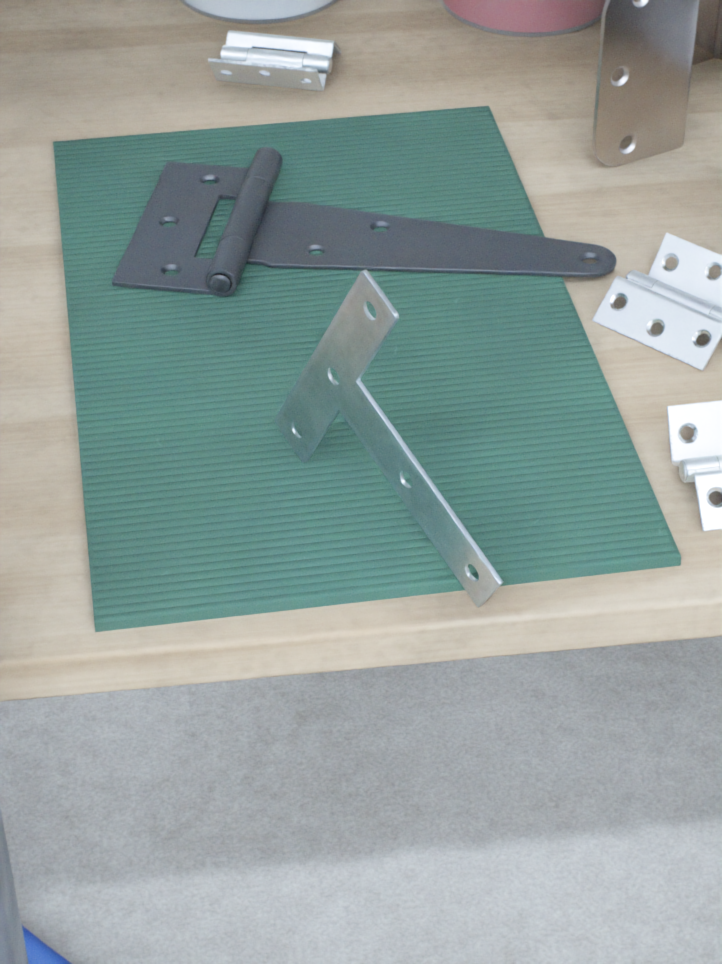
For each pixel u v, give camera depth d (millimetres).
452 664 1020
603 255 811
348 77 939
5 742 978
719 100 922
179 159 873
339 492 700
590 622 663
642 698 1002
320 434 694
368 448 673
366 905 902
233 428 728
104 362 759
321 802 949
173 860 922
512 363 758
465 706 997
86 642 648
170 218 833
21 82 935
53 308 793
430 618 657
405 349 765
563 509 693
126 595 659
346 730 985
